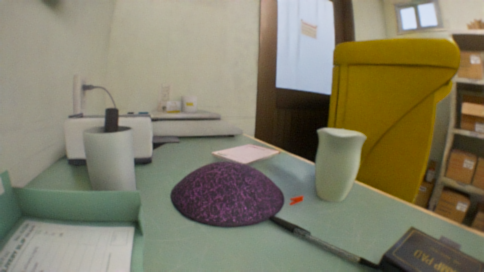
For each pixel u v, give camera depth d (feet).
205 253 0.490
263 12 3.260
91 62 1.760
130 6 2.363
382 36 5.255
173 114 1.916
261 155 1.491
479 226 1.631
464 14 2.260
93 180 0.638
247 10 3.171
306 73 4.244
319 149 0.848
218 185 0.737
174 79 2.902
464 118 2.493
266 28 3.344
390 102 2.300
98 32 1.814
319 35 4.252
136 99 2.710
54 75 0.978
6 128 0.480
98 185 0.638
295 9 3.850
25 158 0.645
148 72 2.714
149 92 2.776
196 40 2.924
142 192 0.817
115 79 2.516
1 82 0.411
